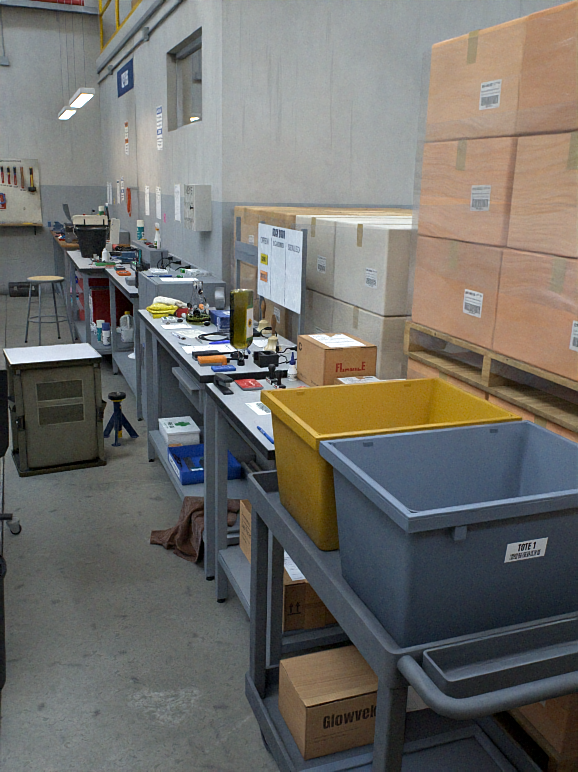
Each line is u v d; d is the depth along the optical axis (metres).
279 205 4.792
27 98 9.805
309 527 1.781
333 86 4.708
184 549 3.290
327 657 2.104
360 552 1.493
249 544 2.771
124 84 7.990
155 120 6.505
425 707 2.155
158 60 6.199
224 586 2.933
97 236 6.786
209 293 4.333
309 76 4.639
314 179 4.827
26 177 10.036
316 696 1.950
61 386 4.114
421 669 1.239
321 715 1.924
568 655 1.283
